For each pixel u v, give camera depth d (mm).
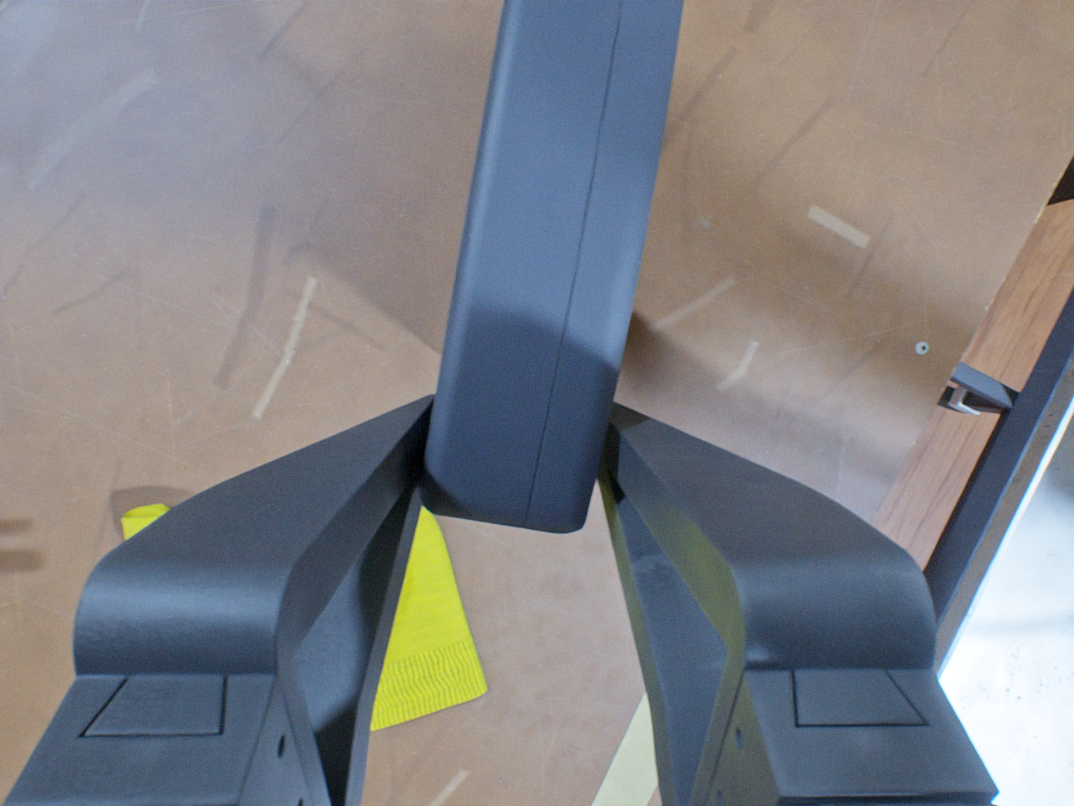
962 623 375
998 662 376
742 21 326
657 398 332
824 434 340
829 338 337
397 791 332
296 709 76
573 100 110
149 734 66
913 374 342
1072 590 377
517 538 330
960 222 339
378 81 314
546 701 335
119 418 313
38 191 305
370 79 314
